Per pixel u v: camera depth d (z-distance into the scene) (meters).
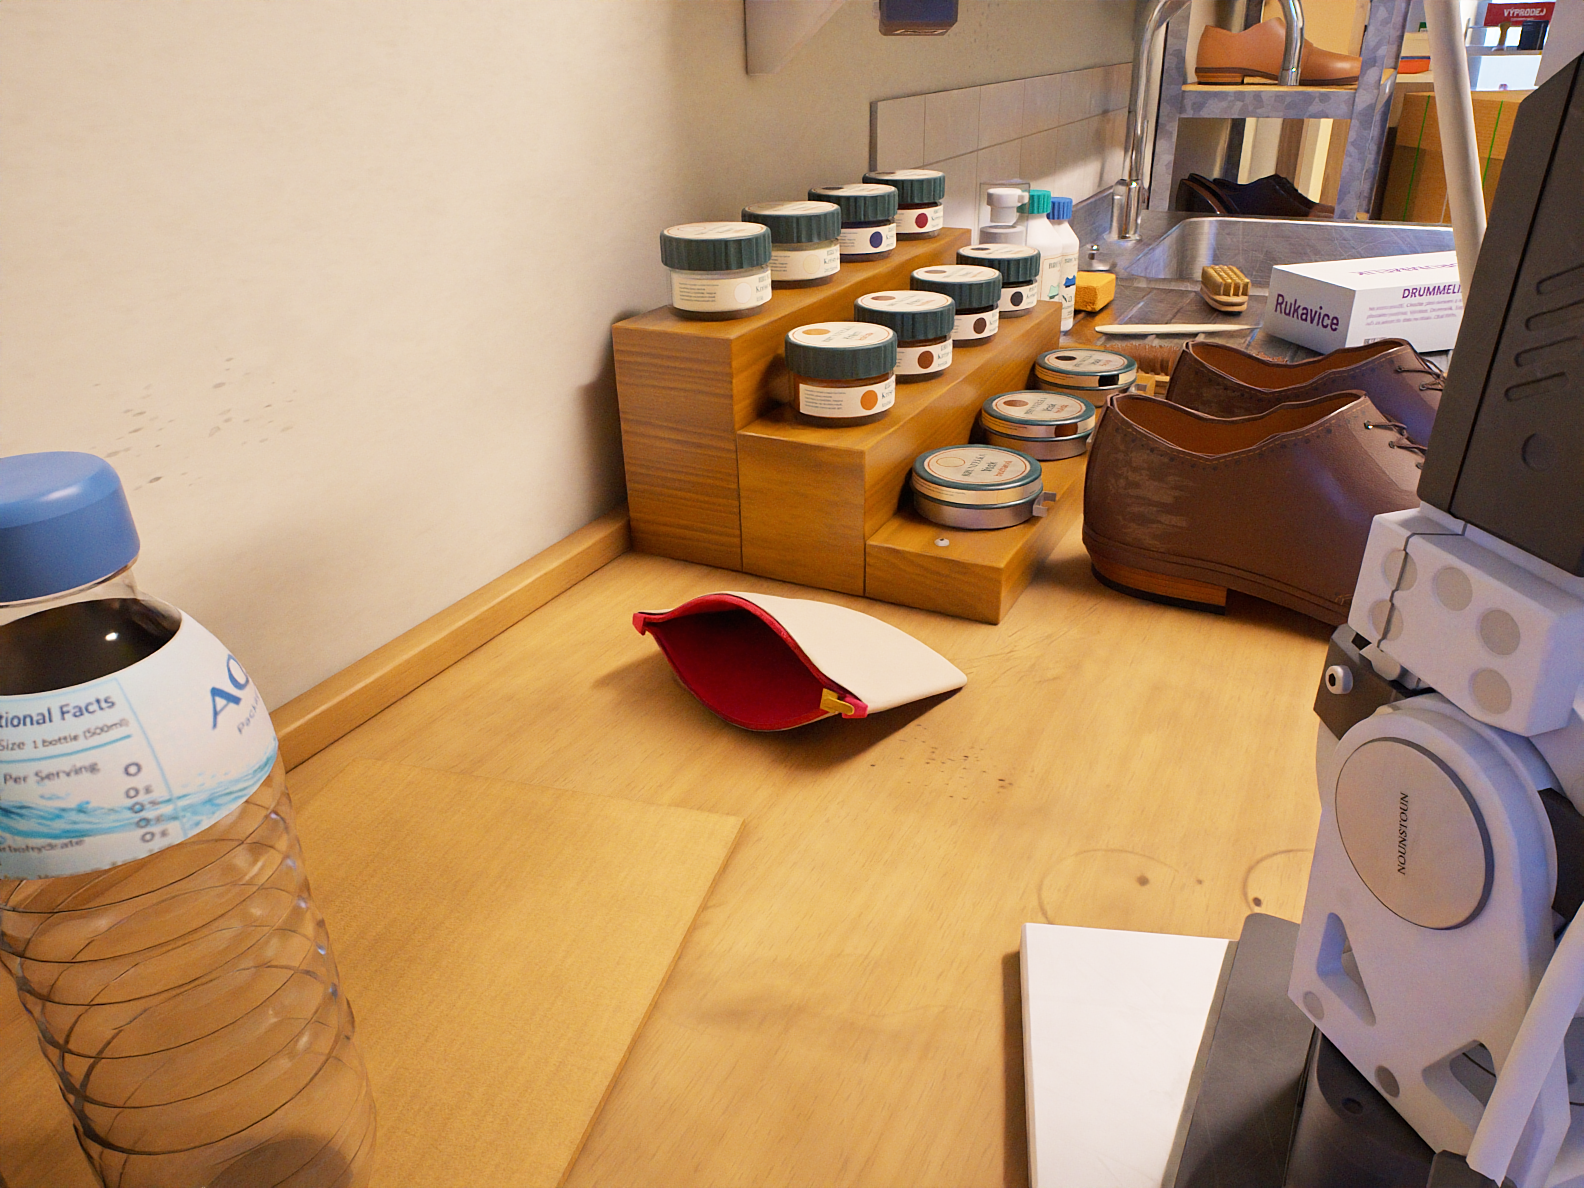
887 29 0.347
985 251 0.851
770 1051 0.353
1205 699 0.530
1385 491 0.550
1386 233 1.701
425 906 0.408
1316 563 0.566
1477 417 0.200
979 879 0.422
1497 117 4.769
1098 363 0.831
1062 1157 0.304
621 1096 0.339
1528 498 0.193
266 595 0.491
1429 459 0.211
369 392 0.520
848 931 0.399
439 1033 0.356
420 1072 0.343
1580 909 0.190
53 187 0.383
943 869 0.427
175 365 0.434
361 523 0.531
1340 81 1.892
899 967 0.383
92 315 0.403
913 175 0.852
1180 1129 0.310
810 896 0.416
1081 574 0.653
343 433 0.511
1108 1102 0.319
